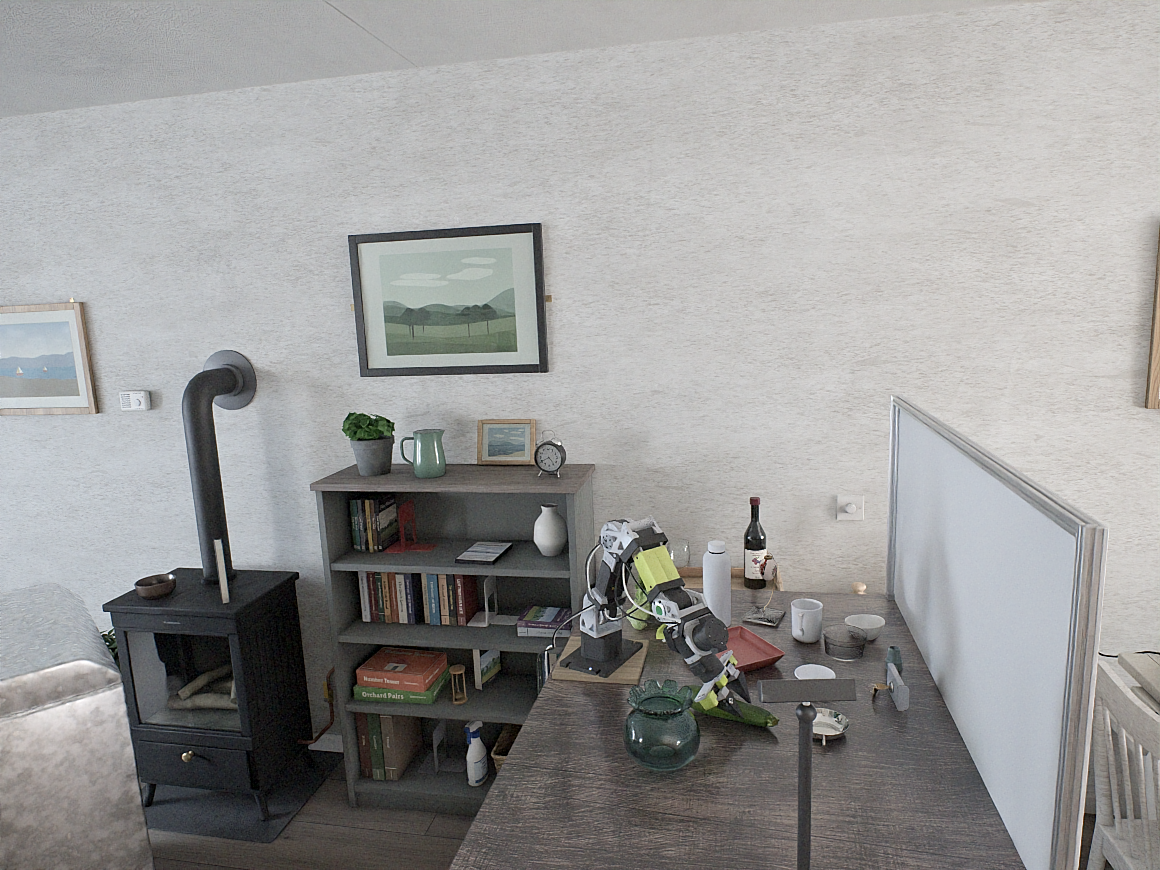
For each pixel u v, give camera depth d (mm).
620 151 2462
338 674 2645
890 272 2367
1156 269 2216
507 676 2827
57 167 2878
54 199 2905
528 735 1511
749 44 2331
